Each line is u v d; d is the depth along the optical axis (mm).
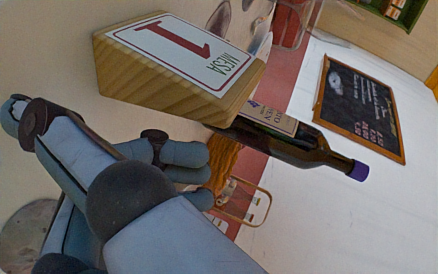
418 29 1595
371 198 973
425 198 995
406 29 1499
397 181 1053
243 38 414
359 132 1234
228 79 116
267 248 797
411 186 1040
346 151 1144
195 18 209
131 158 92
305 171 1036
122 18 122
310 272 744
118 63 110
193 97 104
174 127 283
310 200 943
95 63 117
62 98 105
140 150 95
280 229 850
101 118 145
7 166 81
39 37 76
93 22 103
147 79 108
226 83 112
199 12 211
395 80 1776
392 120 1363
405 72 1954
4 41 60
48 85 93
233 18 312
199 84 104
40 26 74
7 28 59
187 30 139
